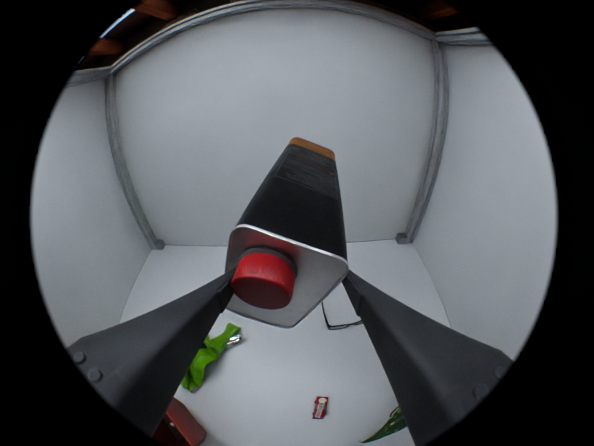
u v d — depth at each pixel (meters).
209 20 0.257
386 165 0.571
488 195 0.297
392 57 0.351
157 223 0.696
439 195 0.541
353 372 0.363
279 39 0.341
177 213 0.668
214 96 0.434
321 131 0.512
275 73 0.408
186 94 0.416
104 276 0.395
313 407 0.286
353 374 0.358
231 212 0.672
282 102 0.460
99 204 0.404
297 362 0.404
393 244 0.742
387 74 0.391
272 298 0.091
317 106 0.468
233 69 0.390
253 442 0.172
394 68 0.375
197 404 0.253
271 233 0.091
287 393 0.326
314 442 0.178
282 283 0.086
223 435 0.175
